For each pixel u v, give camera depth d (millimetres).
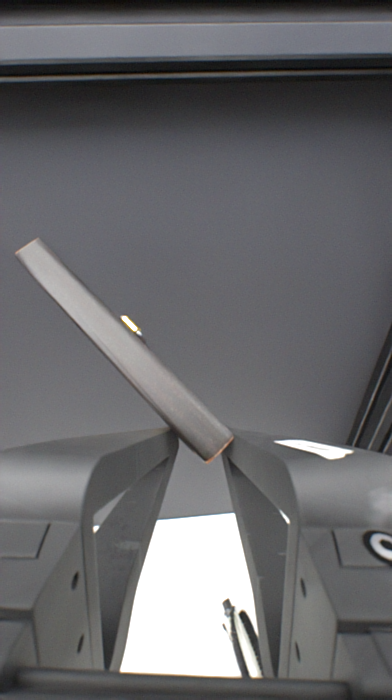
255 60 156
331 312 287
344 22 149
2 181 207
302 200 229
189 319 279
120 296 261
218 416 355
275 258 253
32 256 114
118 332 101
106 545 70
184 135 201
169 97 189
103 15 147
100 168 207
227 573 405
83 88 183
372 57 158
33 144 197
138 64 155
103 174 209
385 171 223
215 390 331
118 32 145
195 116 196
